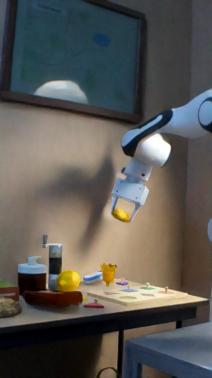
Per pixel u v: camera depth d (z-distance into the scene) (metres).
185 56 2.003
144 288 1.632
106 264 1.900
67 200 1.744
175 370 1.224
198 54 1.989
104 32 1.710
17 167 1.599
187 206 2.120
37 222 1.681
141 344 1.324
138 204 1.713
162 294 1.537
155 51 1.894
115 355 2.000
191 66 2.030
